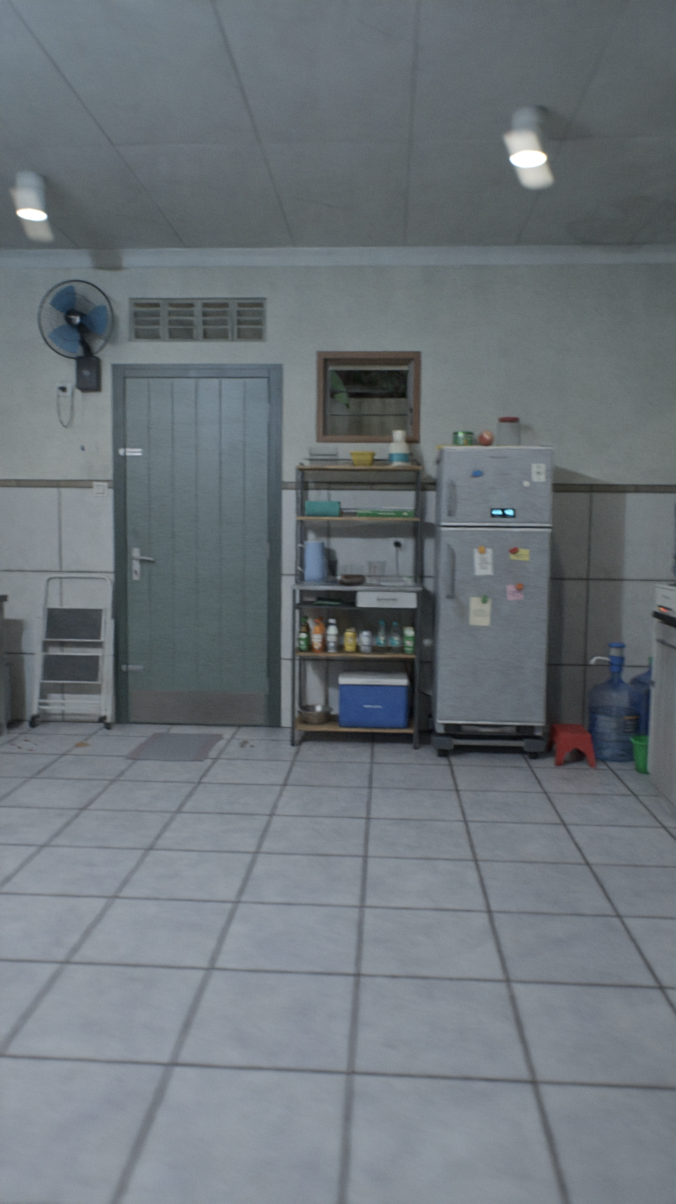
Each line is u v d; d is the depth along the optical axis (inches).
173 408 188.85
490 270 182.65
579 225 166.59
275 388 187.16
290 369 186.93
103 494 191.38
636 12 97.80
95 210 161.53
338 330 185.61
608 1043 76.03
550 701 189.73
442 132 128.01
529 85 114.19
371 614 190.46
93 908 101.54
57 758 166.15
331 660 191.89
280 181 146.92
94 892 105.98
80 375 186.81
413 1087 69.75
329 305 185.27
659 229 168.32
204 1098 68.13
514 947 93.26
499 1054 74.25
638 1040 76.53
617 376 182.95
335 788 149.14
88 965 88.42
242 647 192.50
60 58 108.84
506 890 107.91
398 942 94.08
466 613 163.83
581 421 184.19
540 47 105.14
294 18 99.72
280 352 186.74
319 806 139.48
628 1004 82.31
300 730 190.75
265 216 163.64
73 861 115.60
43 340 189.60
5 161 140.11
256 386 187.37
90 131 129.05
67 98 119.09
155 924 97.66
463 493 161.93
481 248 179.80
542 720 164.71
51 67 111.03
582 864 116.55
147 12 98.84
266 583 190.94
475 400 185.14
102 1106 67.06
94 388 186.99
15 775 154.68
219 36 103.53
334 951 91.92
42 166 141.90
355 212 161.00
